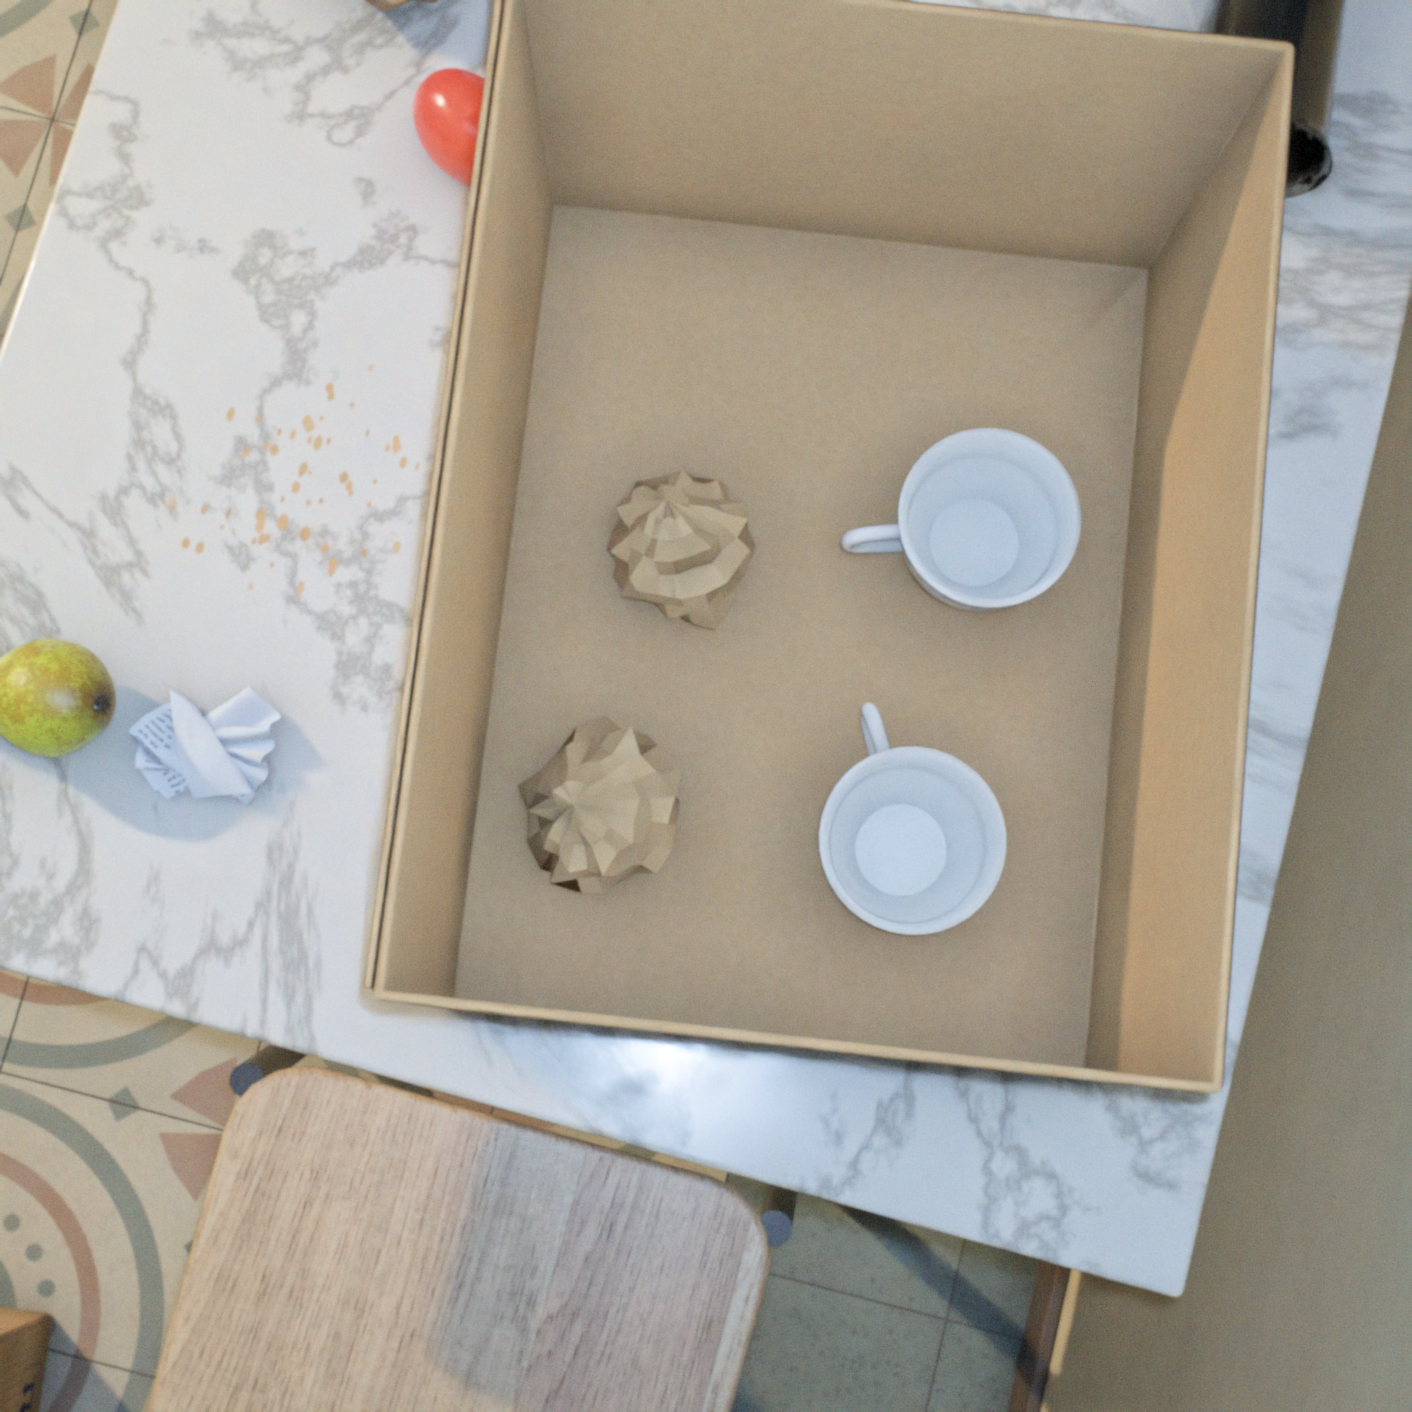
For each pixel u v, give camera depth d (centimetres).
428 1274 132.8
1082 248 111.6
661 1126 106.5
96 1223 177.3
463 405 86.1
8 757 109.1
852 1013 107.1
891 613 110.4
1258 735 110.0
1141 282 113.4
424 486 111.6
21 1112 178.6
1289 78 88.1
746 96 98.2
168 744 107.9
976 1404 175.8
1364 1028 113.0
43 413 112.0
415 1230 133.2
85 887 108.1
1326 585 111.3
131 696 109.6
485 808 108.5
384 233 113.8
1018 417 112.1
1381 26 116.3
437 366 112.6
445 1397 131.7
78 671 104.6
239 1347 132.0
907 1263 177.5
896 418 112.0
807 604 110.4
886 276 113.3
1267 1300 117.9
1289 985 129.1
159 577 110.6
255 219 113.8
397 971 85.0
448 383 85.6
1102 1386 150.4
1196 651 92.3
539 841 104.6
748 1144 106.4
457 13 115.8
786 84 96.5
